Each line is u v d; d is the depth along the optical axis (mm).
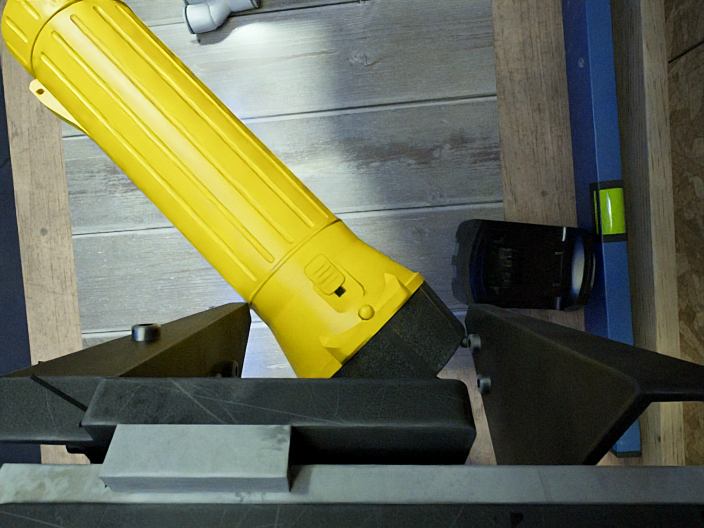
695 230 371
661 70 393
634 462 457
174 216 171
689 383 71
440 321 159
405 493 60
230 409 63
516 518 57
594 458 86
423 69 474
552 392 100
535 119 470
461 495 60
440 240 480
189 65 492
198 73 492
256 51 486
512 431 123
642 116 401
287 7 482
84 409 67
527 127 471
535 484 61
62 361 81
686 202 380
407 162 479
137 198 503
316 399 64
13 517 57
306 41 482
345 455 67
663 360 84
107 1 181
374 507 58
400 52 475
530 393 111
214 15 466
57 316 519
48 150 511
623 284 420
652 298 406
